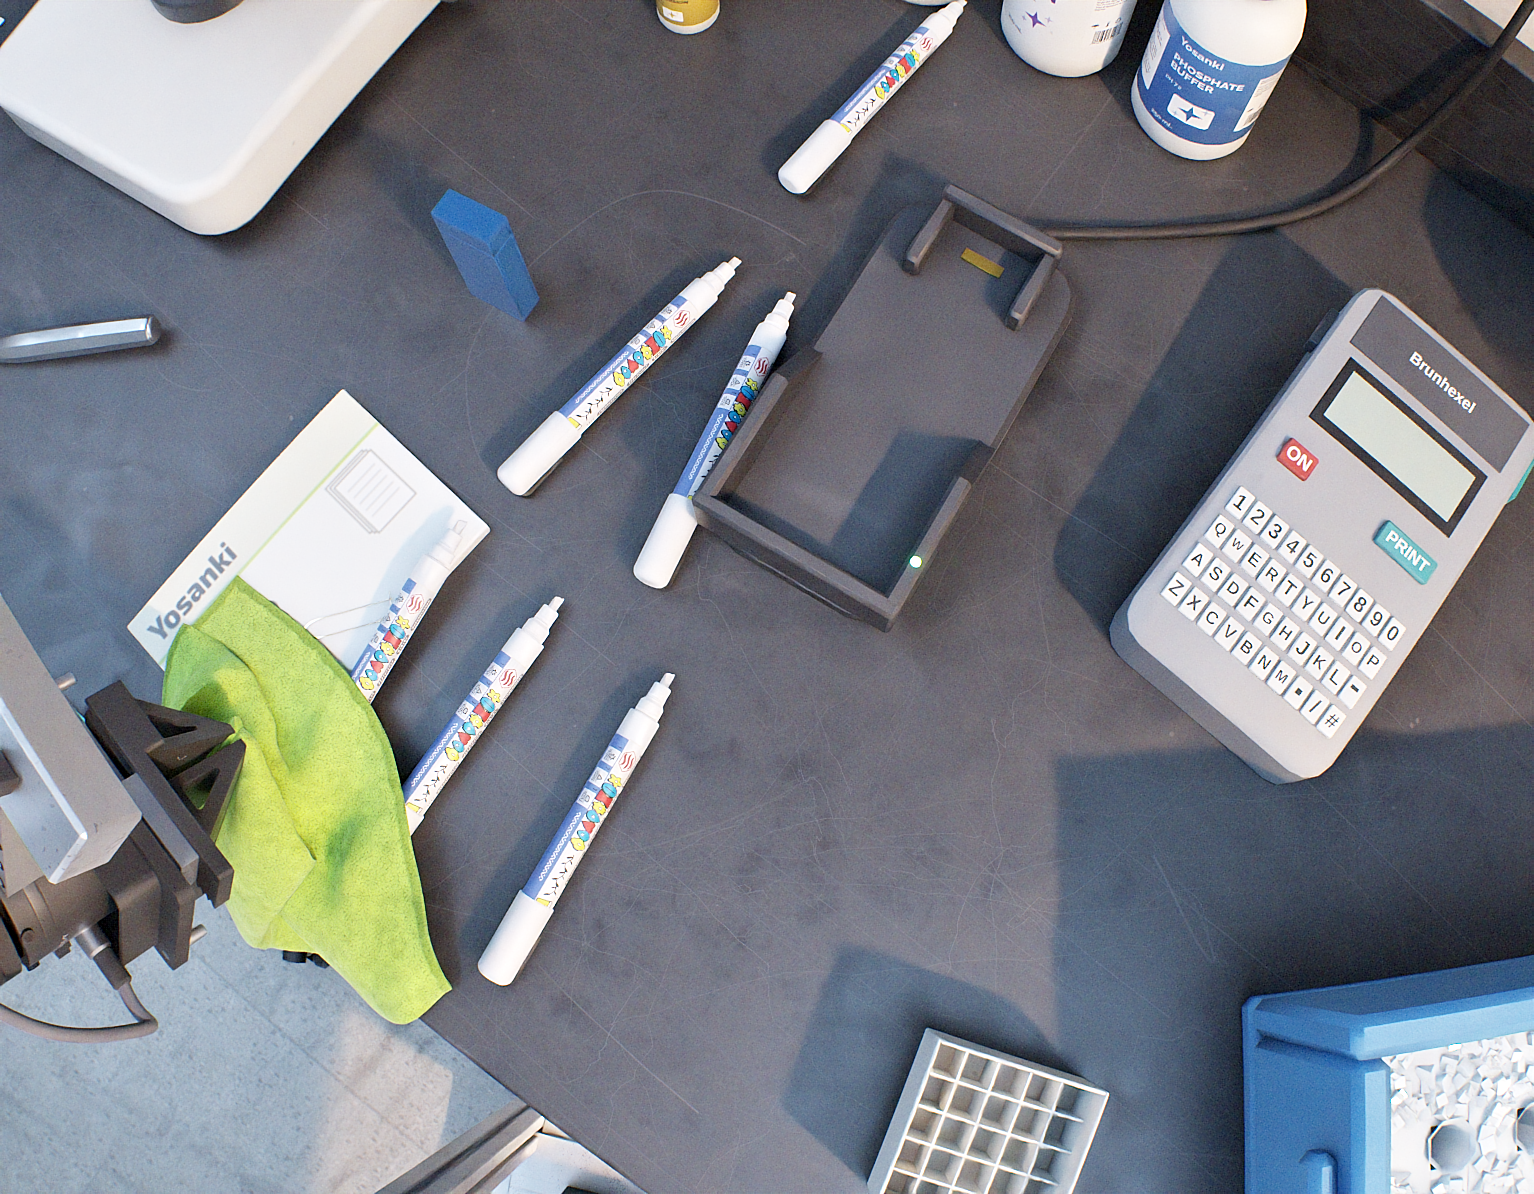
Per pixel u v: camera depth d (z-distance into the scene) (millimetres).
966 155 614
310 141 603
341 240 612
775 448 568
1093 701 558
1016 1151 518
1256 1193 499
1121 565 570
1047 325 578
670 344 588
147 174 564
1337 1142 414
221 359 600
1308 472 526
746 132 618
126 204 621
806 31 631
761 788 554
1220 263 600
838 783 554
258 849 519
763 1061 530
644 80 626
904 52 611
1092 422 584
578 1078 530
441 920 544
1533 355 589
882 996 535
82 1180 1371
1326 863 541
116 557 581
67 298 611
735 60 628
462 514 573
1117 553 572
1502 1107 446
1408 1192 441
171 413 595
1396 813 545
